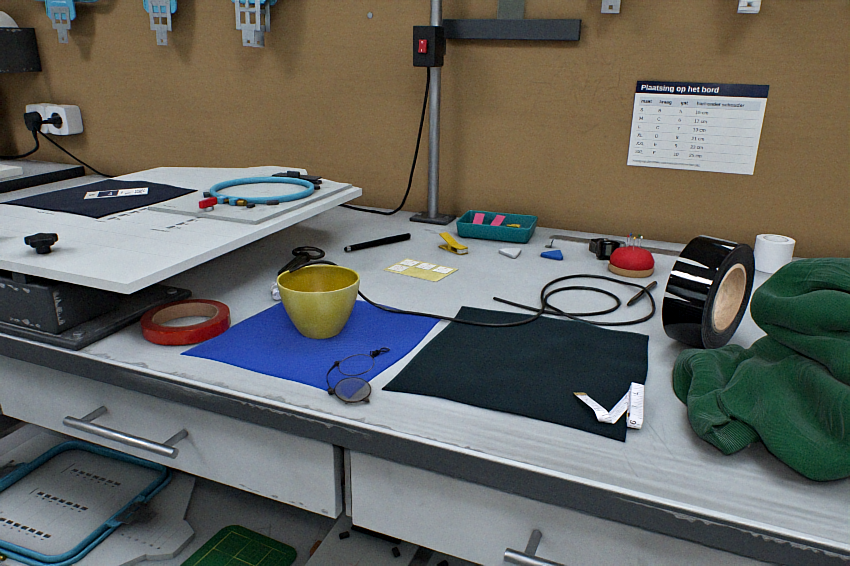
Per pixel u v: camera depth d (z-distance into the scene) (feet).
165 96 5.167
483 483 1.960
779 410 1.890
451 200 4.505
